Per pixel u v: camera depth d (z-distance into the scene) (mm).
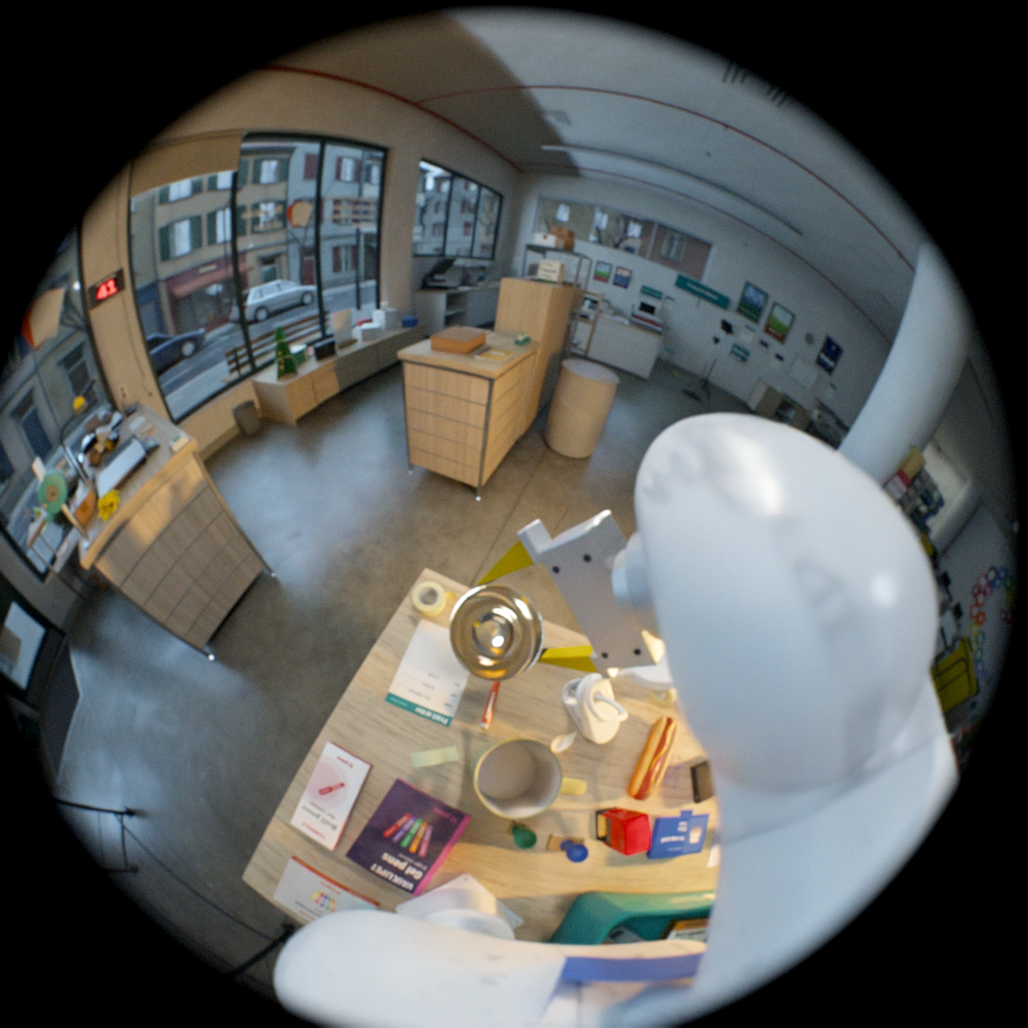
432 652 443
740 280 3623
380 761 322
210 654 1035
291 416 2296
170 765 548
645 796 292
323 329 2784
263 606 1301
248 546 1196
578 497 2168
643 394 3961
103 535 392
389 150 1483
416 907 161
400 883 192
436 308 3873
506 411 1796
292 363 2077
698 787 300
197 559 892
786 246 2105
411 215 2610
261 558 1306
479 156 2509
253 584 1365
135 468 560
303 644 1232
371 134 1061
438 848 241
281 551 1539
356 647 1284
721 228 2943
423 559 1662
